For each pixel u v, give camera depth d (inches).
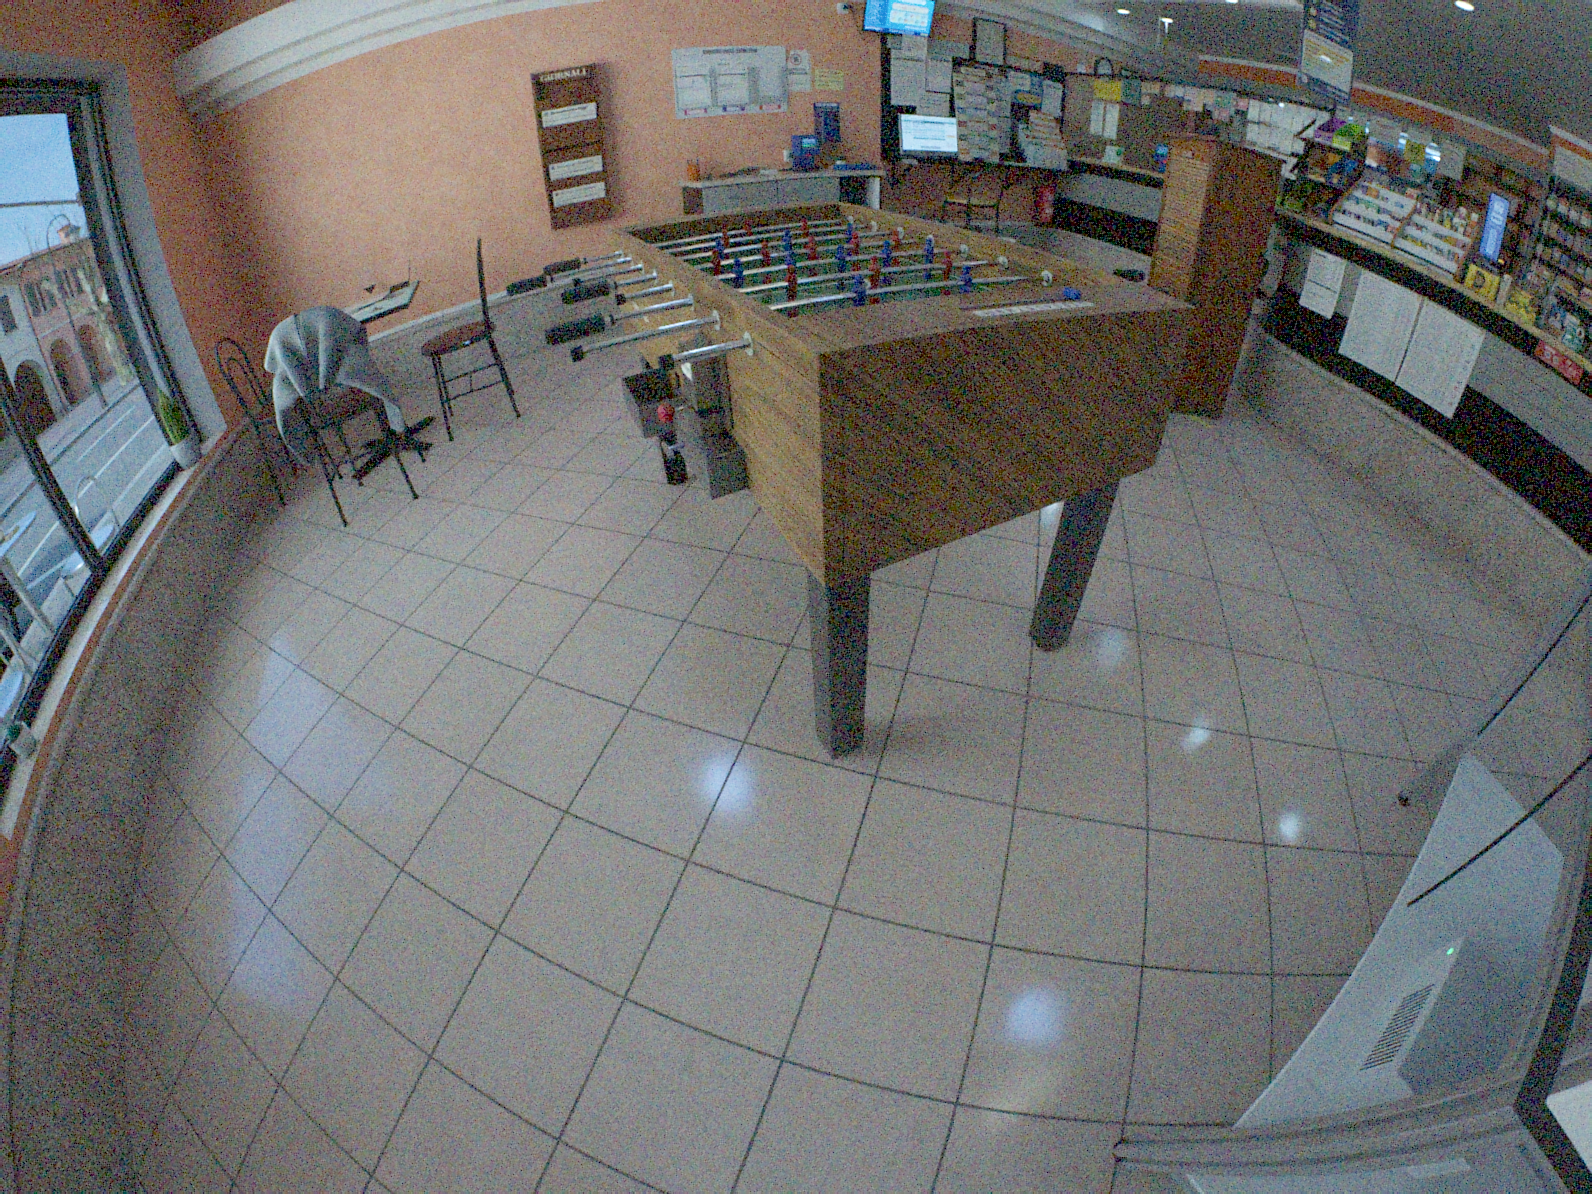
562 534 74.90
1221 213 74.82
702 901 40.58
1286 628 59.19
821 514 30.03
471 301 117.81
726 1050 32.26
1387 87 89.78
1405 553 69.71
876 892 41.12
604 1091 29.34
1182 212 82.50
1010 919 38.86
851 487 29.74
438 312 114.93
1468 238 53.98
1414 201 62.51
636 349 127.61
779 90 119.52
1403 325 67.48
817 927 39.17
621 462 88.26
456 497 83.51
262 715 50.81
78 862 23.72
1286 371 94.24
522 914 38.69
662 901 40.45
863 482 29.91
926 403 28.73
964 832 44.53
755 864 42.96
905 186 151.90
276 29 49.81
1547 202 55.01
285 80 62.15
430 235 103.68
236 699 52.16
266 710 51.41
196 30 39.95
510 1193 22.53
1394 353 71.19
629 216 125.07
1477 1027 14.66
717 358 35.81
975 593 65.06
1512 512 57.32
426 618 63.31
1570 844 9.54
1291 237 84.30
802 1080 30.79
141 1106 14.90
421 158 91.75
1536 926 20.05
